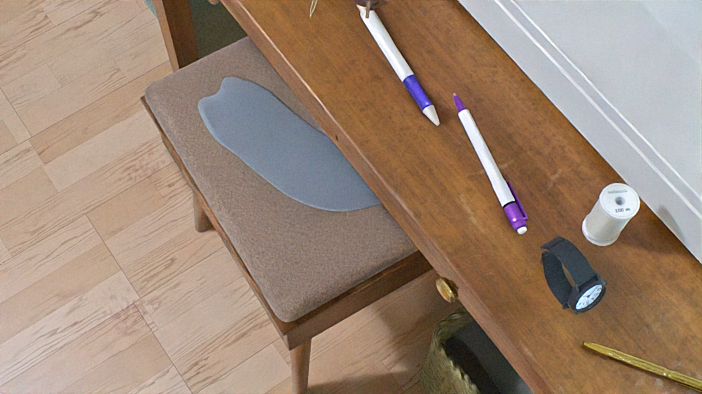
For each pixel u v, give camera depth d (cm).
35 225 157.5
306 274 106.7
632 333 74.2
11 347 148.9
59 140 164.2
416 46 85.2
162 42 172.7
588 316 74.7
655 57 76.0
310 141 112.7
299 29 85.9
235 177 111.7
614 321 74.6
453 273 76.8
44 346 149.0
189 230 157.3
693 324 74.5
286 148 112.3
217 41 157.8
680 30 77.1
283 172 111.0
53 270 154.2
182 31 133.8
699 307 75.1
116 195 159.9
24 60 170.9
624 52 76.1
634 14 77.7
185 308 151.7
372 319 151.0
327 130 94.8
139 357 148.3
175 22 131.0
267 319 151.0
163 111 115.5
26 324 150.4
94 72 169.9
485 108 82.5
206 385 146.5
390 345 149.3
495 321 74.6
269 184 111.3
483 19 84.0
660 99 74.3
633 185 77.8
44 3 176.1
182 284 153.3
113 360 148.1
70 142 164.0
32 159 162.6
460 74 84.0
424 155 80.6
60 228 157.3
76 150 163.4
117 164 162.3
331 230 108.9
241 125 113.5
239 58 118.5
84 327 150.3
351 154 91.5
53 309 151.5
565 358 73.3
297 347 127.5
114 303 152.0
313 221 109.4
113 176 161.3
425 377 141.5
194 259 155.1
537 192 79.2
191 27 134.4
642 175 75.8
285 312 105.2
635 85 74.9
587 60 75.8
